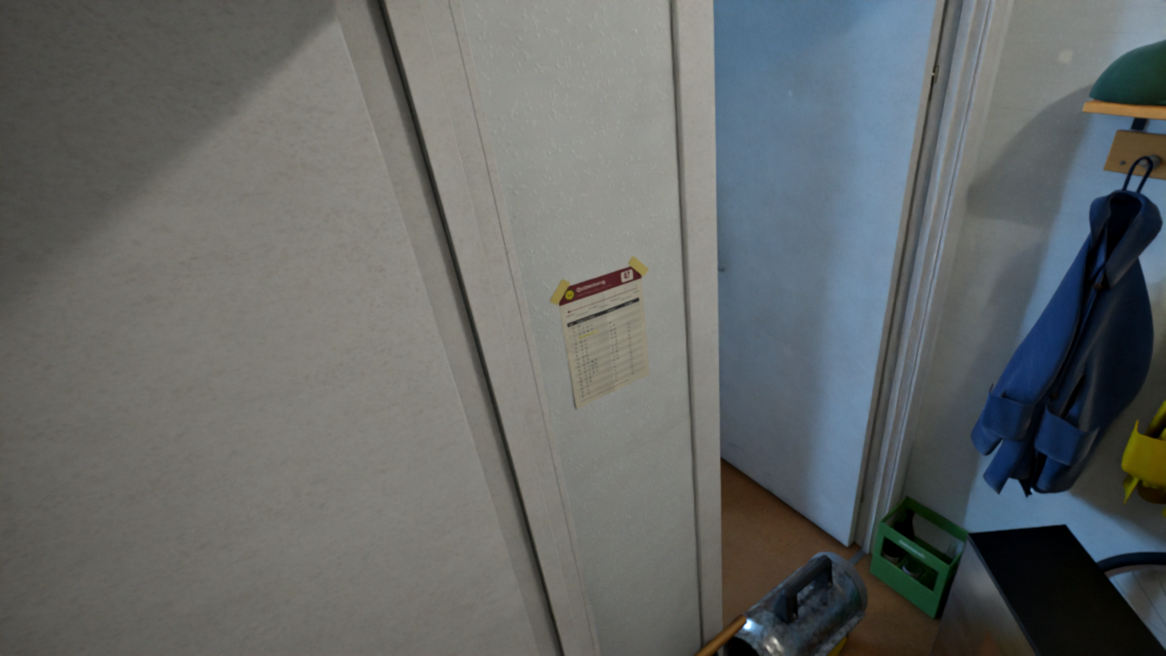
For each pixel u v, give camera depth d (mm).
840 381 2052
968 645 1546
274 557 541
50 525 427
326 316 492
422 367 567
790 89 1741
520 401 708
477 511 680
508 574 754
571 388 912
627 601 1248
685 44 801
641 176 850
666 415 1099
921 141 1562
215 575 513
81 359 403
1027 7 1384
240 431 482
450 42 521
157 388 435
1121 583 1764
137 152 383
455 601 710
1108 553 1757
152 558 476
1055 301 1429
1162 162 1295
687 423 1153
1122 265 1311
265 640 566
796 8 1625
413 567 649
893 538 2116
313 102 433
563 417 924
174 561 487
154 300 415
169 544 480
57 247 376
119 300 404
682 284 994
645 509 1167
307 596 578
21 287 373
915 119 1496
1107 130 1360
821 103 1681
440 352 574
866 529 2311
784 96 1766
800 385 2216
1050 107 1426
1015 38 1425
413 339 550
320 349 499
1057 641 1256
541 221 767
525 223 753
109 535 451
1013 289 1660
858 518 2348
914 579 2124
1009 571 1405
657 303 970
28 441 402
